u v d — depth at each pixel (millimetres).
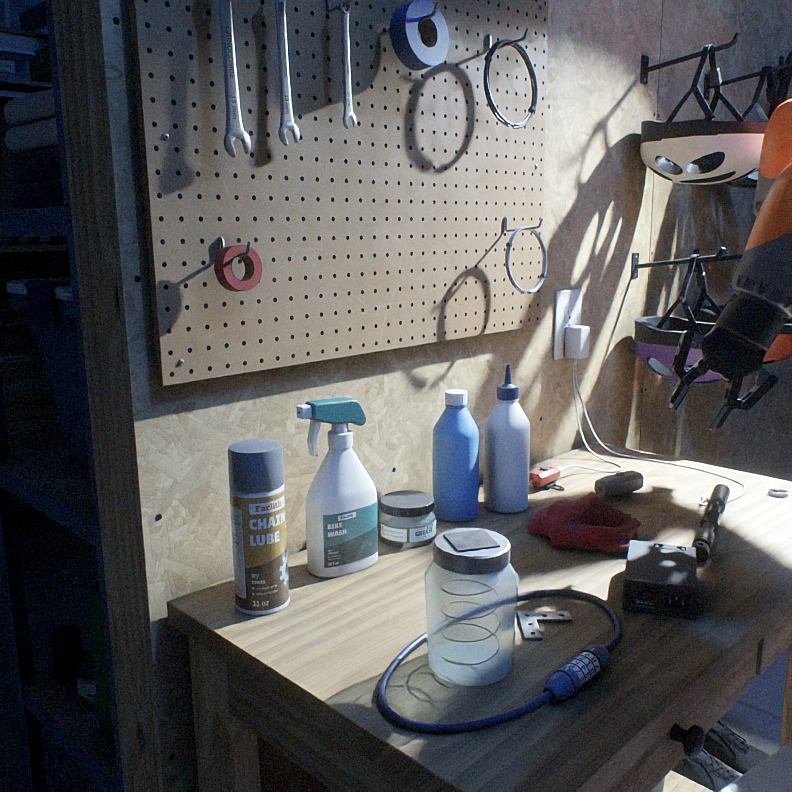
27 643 1446
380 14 1063
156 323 903
